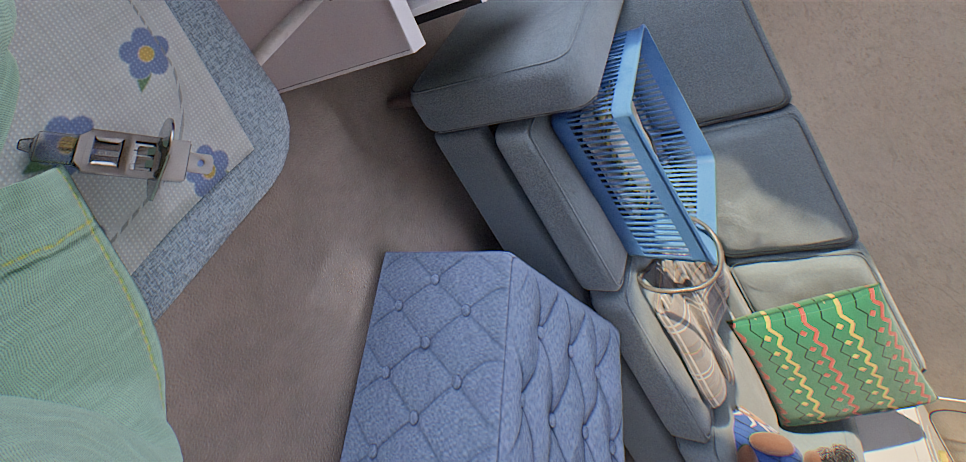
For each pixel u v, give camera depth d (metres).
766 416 1.803
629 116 1.213
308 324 1.188
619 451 1.217
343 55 0.902
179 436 0.951
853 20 1.657
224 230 0.191
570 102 1.192
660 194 1.283
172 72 0.191
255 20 0.998
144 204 0.171
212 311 1.049
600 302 1.443
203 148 0.191
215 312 1.052
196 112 0.193
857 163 1.848
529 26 1.364
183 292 1.020
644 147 1.237
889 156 1.793
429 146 1.660
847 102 1.772
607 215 1.401
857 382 1.738
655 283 1.498
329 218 1.310
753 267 1.899
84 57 0.171
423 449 1.039
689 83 1.695
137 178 0.164
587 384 1.189
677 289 1.342
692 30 1.611
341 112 1.438
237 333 1.071
